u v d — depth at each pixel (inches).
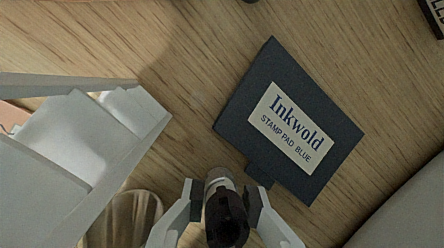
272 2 4.32
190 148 4.74
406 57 5.21
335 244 6.27
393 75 5.27
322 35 4.70
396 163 5.94
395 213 5.51
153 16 3.96
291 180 4.85
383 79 5.25
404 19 4.97
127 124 3.26
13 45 3.73
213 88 4.51
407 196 5.56
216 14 4.16
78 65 3.94
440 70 5.45
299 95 4.37
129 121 3.26
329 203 5.89
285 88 4.27
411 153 5.94
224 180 4.41
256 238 5.71
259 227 3.96
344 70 5.00
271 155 4.59
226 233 3.83
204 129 4.69
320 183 5.02
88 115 2.15
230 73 4.50
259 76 4.10
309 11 4.51
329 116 4.62
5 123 3.88
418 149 5.94
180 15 4.04
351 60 4.98
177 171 4.81
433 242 4.81
